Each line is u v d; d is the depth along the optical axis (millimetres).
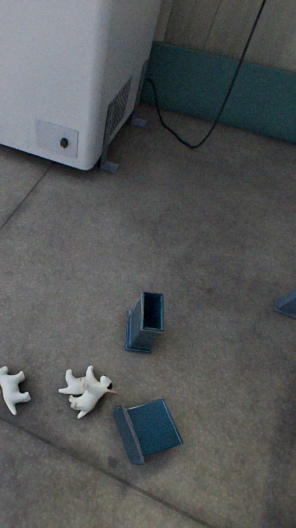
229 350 596
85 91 610
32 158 863
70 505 471
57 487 482
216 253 709
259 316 632
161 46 858
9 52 611
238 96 878
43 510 468
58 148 754
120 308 637
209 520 464
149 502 474
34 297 647
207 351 594
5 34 585
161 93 958
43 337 604
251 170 850
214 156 877
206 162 864
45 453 505
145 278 673
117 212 767
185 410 541
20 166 846
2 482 485
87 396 501
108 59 575
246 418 536
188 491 482
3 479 487
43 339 602
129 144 898
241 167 856
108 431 523
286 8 705
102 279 671
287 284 671
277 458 506
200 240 727
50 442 514
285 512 470
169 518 465
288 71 790
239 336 610
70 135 708
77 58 565
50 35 553
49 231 735
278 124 892
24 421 528
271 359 588
